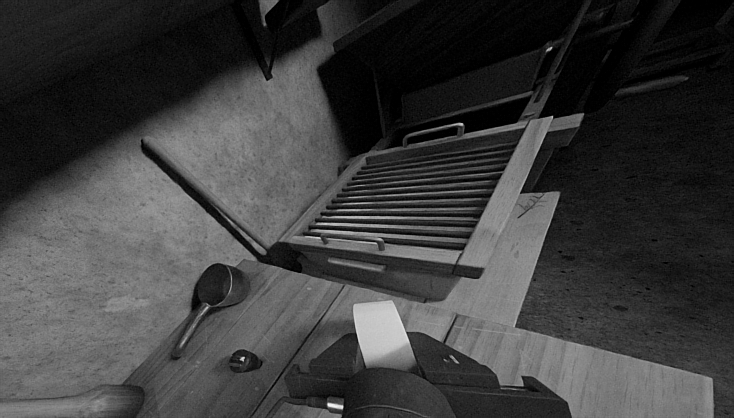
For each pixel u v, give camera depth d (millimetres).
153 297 469
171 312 511
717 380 541
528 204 513
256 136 513
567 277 816
